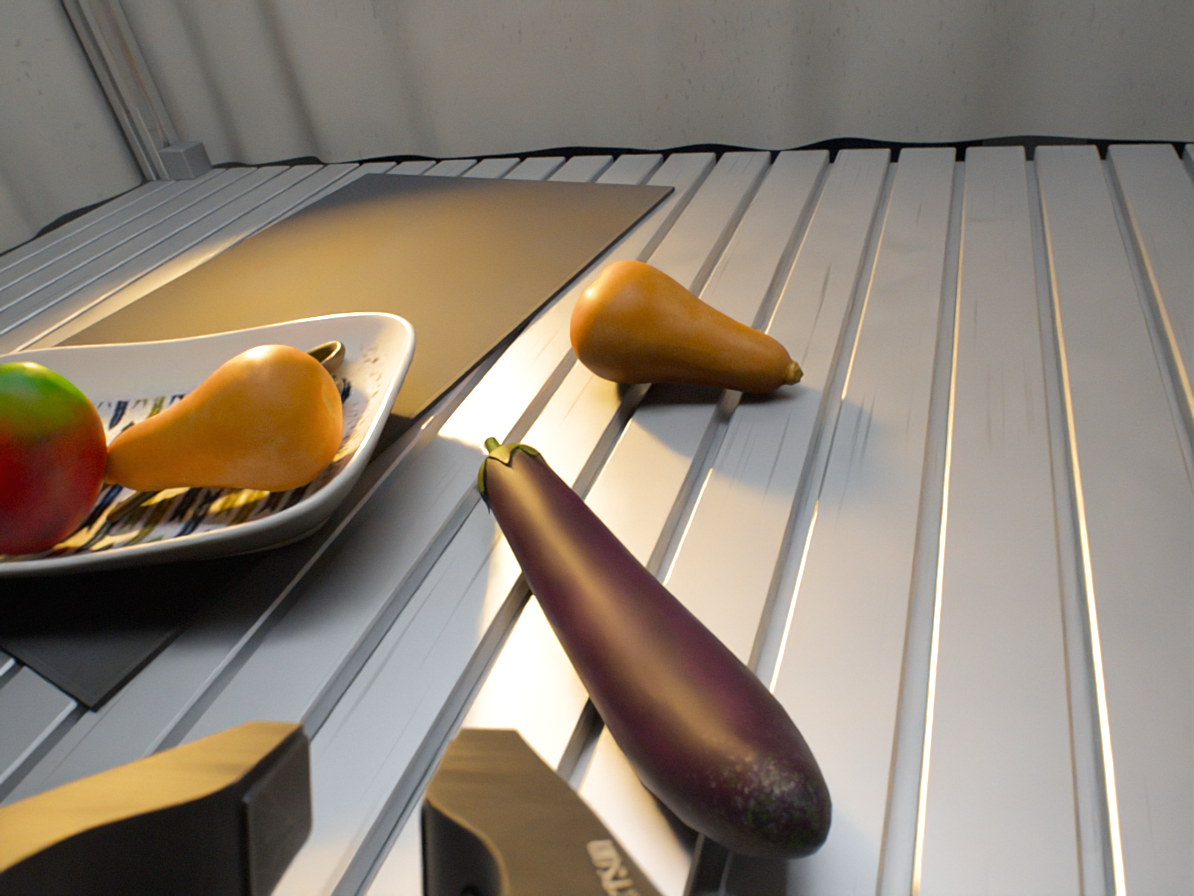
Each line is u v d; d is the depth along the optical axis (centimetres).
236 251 71.2
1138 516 31.2
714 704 22.3
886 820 23.6
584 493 39.5
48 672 33.1
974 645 27.8
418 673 30.6
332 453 36.9
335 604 34.3
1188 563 29.0
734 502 35.5
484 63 78.3
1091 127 62.4
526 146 82.6
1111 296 44.1
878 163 65.3
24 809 8.8
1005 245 50.7
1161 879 21.0
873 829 23.3
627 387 44.3
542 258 59.3
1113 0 57.0
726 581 31.9
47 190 90.4
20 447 33.0
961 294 46.7
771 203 61.9
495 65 78.2
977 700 26.1
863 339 44.5
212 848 9.3
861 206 58.9
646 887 7.3
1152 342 40.3
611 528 35.4
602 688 24.8
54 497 34.1
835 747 25.6
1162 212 51.1
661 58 71.5
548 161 79.1
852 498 34.6
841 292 49.1
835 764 25.1
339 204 77.3
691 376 41.1
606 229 61.8
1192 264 45.5
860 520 33.5
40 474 33.5
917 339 43.7
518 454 34.1
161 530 37.8
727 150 83.1
